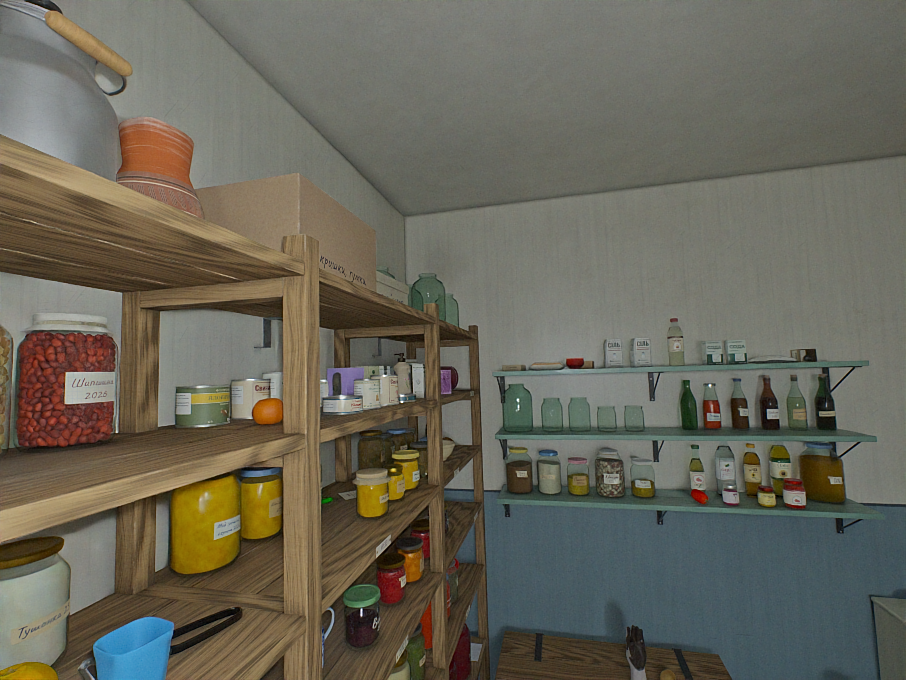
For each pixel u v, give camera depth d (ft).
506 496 6.716
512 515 7.399
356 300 3.227
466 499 7.607
